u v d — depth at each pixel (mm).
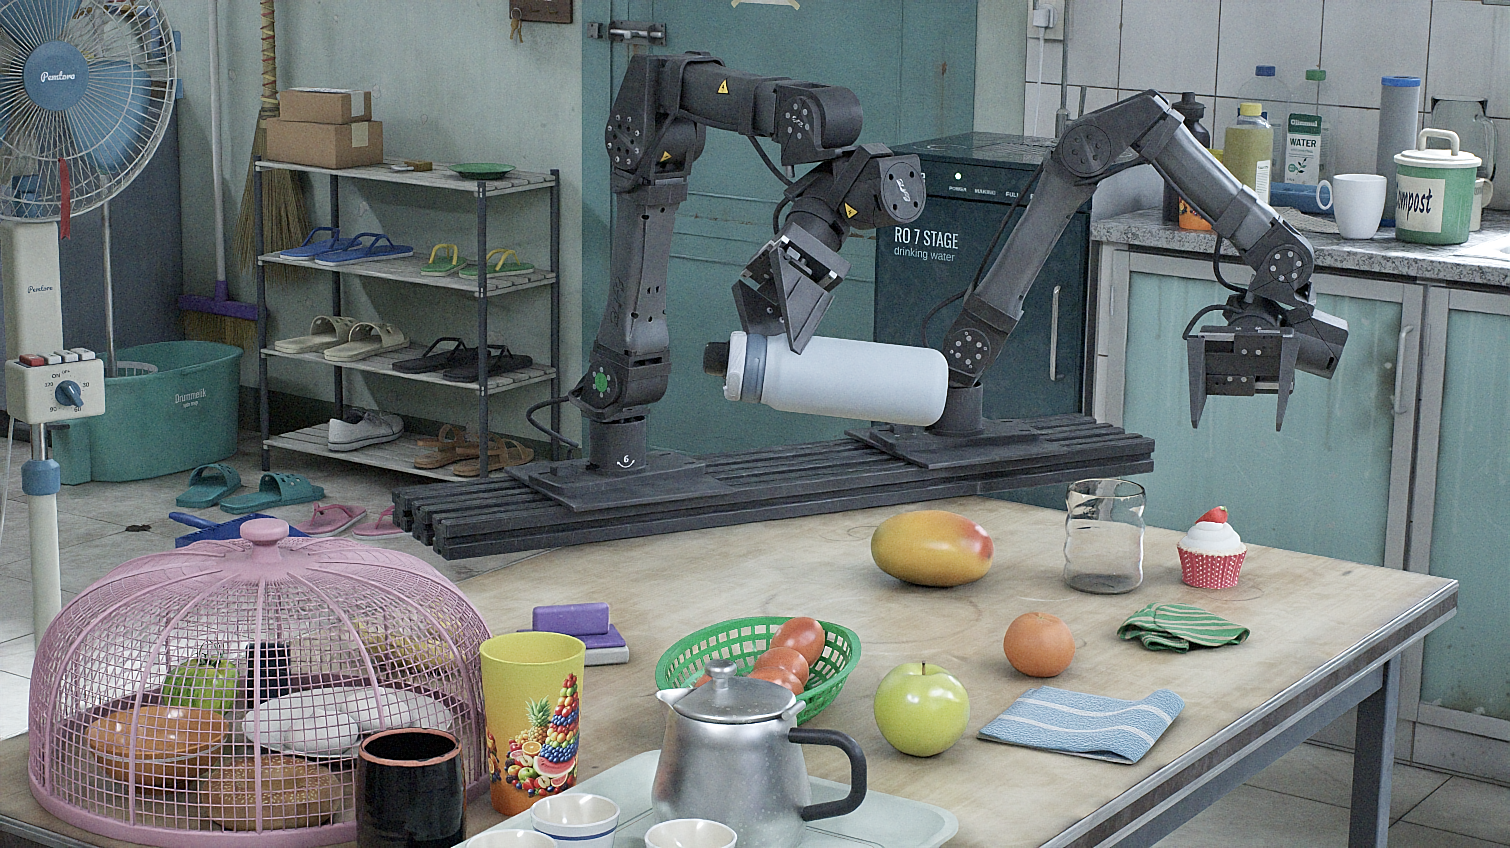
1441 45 4619
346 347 5968
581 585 2609
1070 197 2924
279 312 6368
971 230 4593
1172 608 2488
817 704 2178
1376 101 4704
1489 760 4217
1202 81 4887
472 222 5970
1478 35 4579
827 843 1953
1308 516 4302
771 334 2519
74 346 6271
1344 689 2446
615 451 2809
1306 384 4262
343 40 6093
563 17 5701
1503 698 4168
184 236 6508
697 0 5515
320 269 6240
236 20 6275
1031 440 3038
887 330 4728
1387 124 4377
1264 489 4338
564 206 5810
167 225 6463
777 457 2983
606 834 1848
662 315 2779
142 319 6438
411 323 6131
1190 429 4395
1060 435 3096
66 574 5260
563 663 1977
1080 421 3174
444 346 6085
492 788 2017
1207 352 2859
